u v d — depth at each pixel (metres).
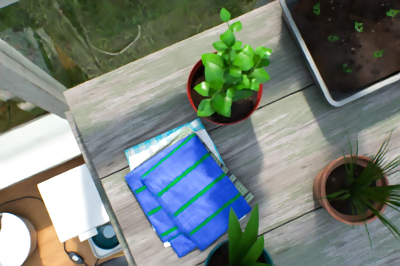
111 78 0.789
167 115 0.785
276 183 0.777
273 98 0.794
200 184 0.749
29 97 0.942
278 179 0.778
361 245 0.769
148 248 0.758
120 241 0.816
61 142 1.550
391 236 0.773
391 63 0.770
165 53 0.798
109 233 1.678
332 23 0.773
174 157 0.752
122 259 2.131
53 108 1.096
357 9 0.776
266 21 0.811
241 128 0.786
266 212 0.771
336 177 0.697
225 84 0.595
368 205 0.658
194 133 0.754
